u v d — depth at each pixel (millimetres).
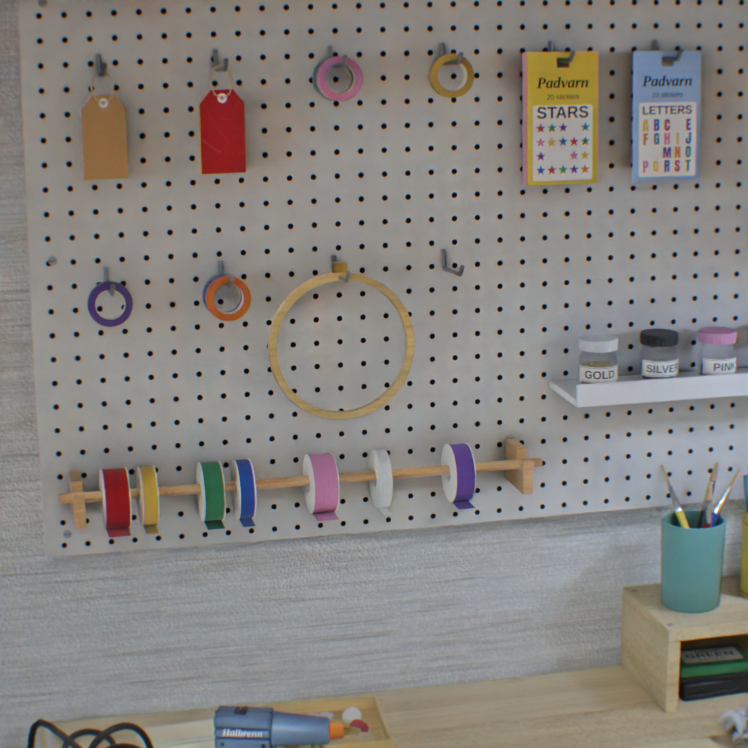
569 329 2036
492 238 1992
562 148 1942
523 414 2046
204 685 2075
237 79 1891
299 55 1900
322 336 1974
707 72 2005
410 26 1919
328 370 1984
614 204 2015
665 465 2100
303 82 1907
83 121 1824
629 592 2125
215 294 1937
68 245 1890
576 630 2165
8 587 1997
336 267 1923
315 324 1969
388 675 2123
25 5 1824
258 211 1927
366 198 1950
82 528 1893
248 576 2057
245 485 1912
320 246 1951
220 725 1750
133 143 1881
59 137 1863
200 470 1918
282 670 2092
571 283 2024
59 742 1971
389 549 2088
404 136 1944
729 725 1945
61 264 1893
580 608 2160
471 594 2123
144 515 1895
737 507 2177
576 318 2035
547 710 2045
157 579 2033
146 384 1942
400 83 1930
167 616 2046
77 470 1945
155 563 2029
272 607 2072
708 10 1989
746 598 2096
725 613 2051
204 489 1902
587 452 2074
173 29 1864
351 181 1943
